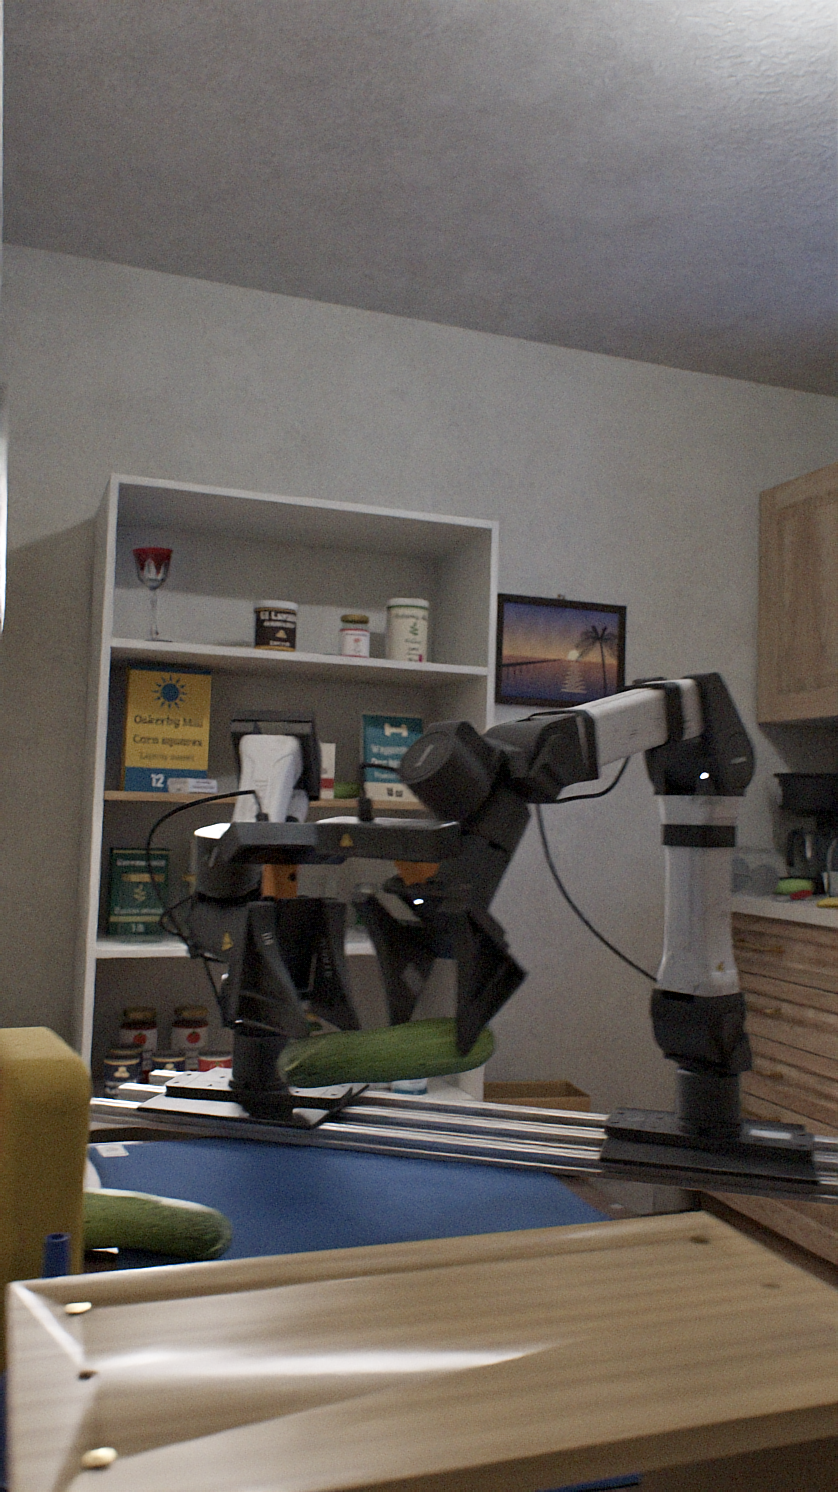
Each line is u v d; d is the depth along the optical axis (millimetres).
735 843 1140
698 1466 529
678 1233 561
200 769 2649
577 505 3252
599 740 1009
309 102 2169
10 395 2743
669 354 3289
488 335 3182
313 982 1010
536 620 3180
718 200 2466
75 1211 668
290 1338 437
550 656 3190
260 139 2294
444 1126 1205
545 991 3146
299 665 2631
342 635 2702
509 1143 1129
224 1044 2822
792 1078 2792
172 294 2887
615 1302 478
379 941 914
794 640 3257
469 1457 360
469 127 2232
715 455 3418
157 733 2615
